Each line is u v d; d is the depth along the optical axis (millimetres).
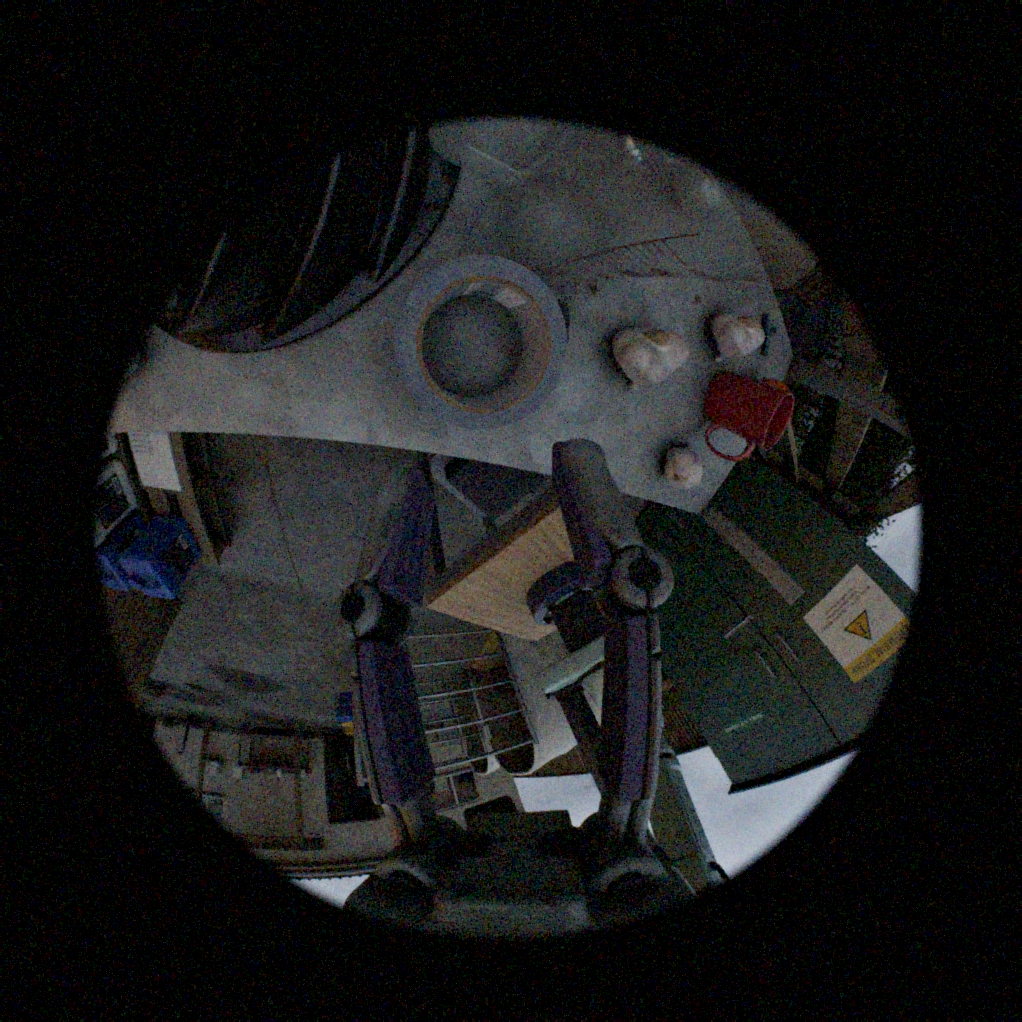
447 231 95
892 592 319
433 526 550
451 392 175
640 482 317
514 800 3914
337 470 840
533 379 151
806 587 684
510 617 525
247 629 1177
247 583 972
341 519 981
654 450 285
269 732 3110
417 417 179
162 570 404
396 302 119
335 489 885
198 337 67
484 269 93
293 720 2803
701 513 452
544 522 358
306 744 3356
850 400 169
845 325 117
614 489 51
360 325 120
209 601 920
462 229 96
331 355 125
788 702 629
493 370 173
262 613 1142
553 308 117
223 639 1148
